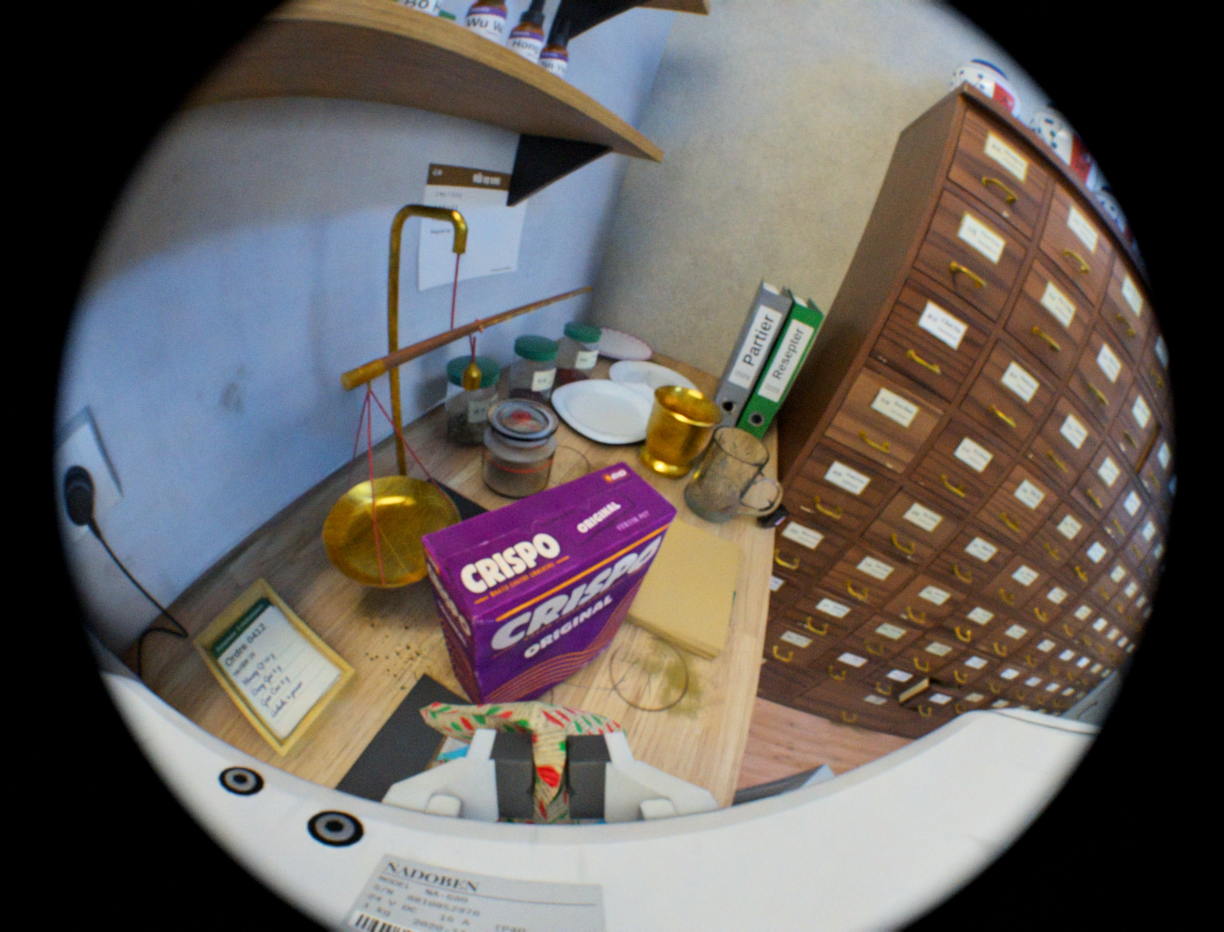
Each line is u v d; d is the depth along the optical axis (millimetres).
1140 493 332
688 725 330
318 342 362
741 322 987
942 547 659
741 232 867
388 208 359
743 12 524
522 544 211
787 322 669
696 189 848
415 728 261
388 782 213
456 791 52
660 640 406
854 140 632
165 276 153
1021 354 429
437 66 158
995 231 361
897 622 796
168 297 165
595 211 850
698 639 399
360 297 392
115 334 120
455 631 209
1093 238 238
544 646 257
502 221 568
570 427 695
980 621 689
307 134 211
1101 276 260
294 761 189
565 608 231
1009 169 289
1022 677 698
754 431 804
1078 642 544
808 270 851
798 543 796
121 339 129
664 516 260
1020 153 259
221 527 297
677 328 1063
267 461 347
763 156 743
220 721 174
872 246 644
